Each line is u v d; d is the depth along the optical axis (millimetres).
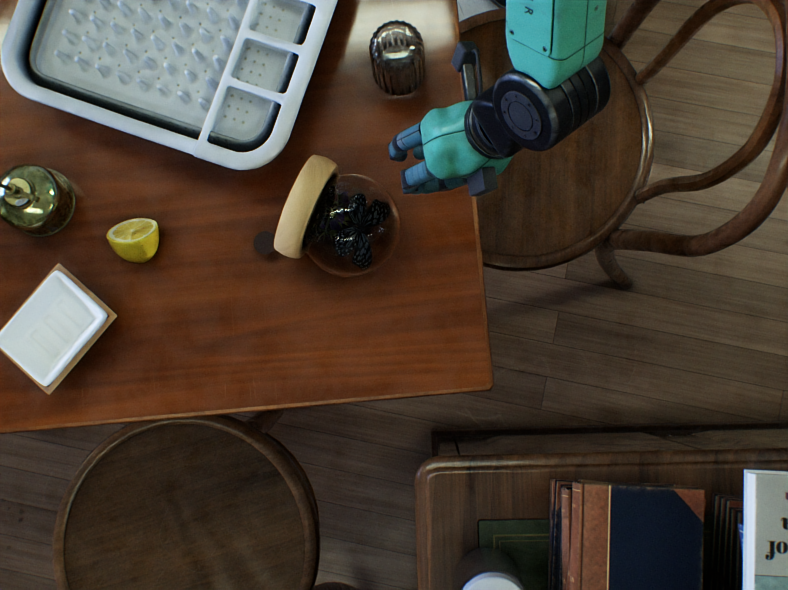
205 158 1159
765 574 887
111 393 1216
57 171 1243
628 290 1925
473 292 1202
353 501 1920
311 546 1463
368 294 1208
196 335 1216
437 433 1848
